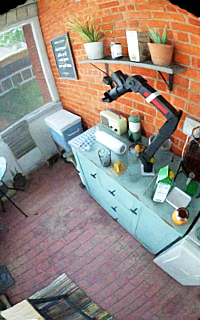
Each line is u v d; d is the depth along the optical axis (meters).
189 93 0.614
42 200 1.912
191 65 0.490
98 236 1.501
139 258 1.266
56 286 1.139
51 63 1.528
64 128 1.616
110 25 0.631
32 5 0.650
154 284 1.038
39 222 1.695
